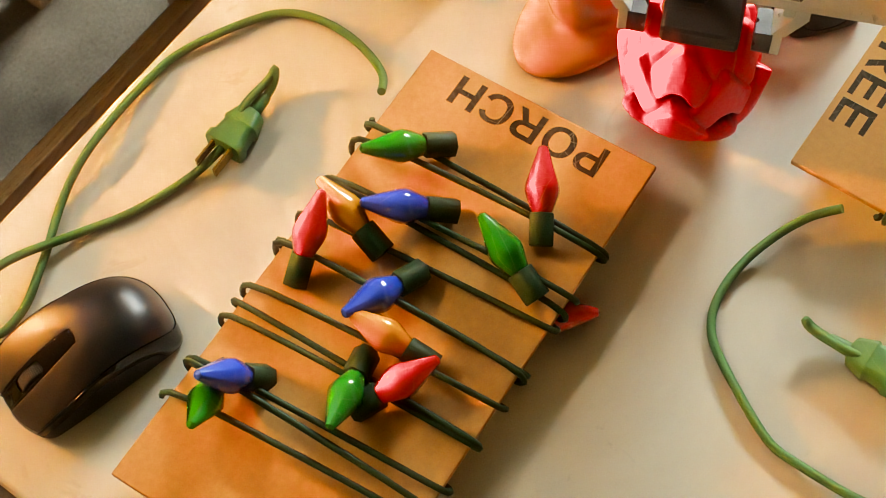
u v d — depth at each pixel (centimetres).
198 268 94.0
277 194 95.9
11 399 89.5
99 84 155.0
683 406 89.1
